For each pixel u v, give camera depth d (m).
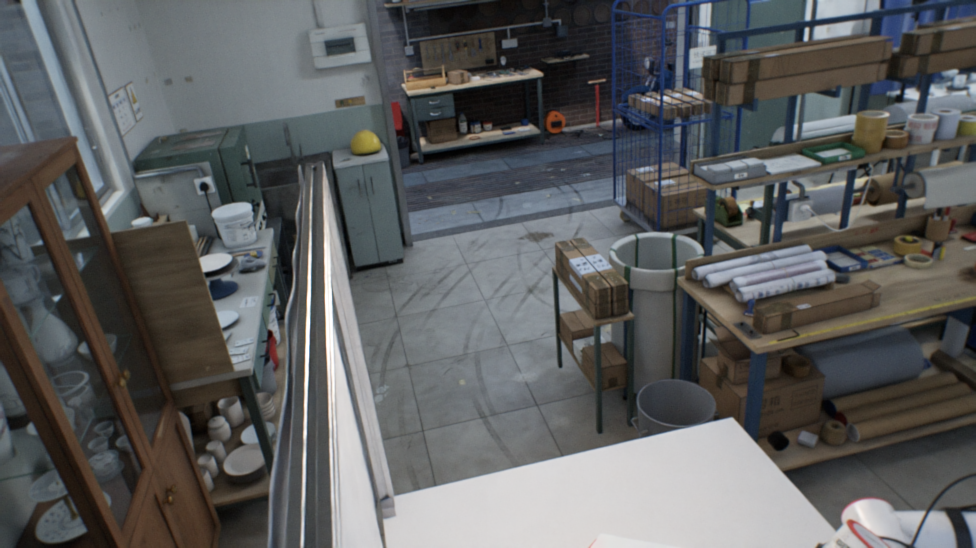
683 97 4.705
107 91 3.514
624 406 3.338
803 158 2.577
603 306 2.902
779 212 2.760
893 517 1.027
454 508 1.908
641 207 5.072
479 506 1.905
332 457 0.612
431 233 5.606
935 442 2.907
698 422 2.752
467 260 5.058
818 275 2.564
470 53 7.565
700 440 2.054
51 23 3.100
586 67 7.940
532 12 7.556
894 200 3.085
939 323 3.401
